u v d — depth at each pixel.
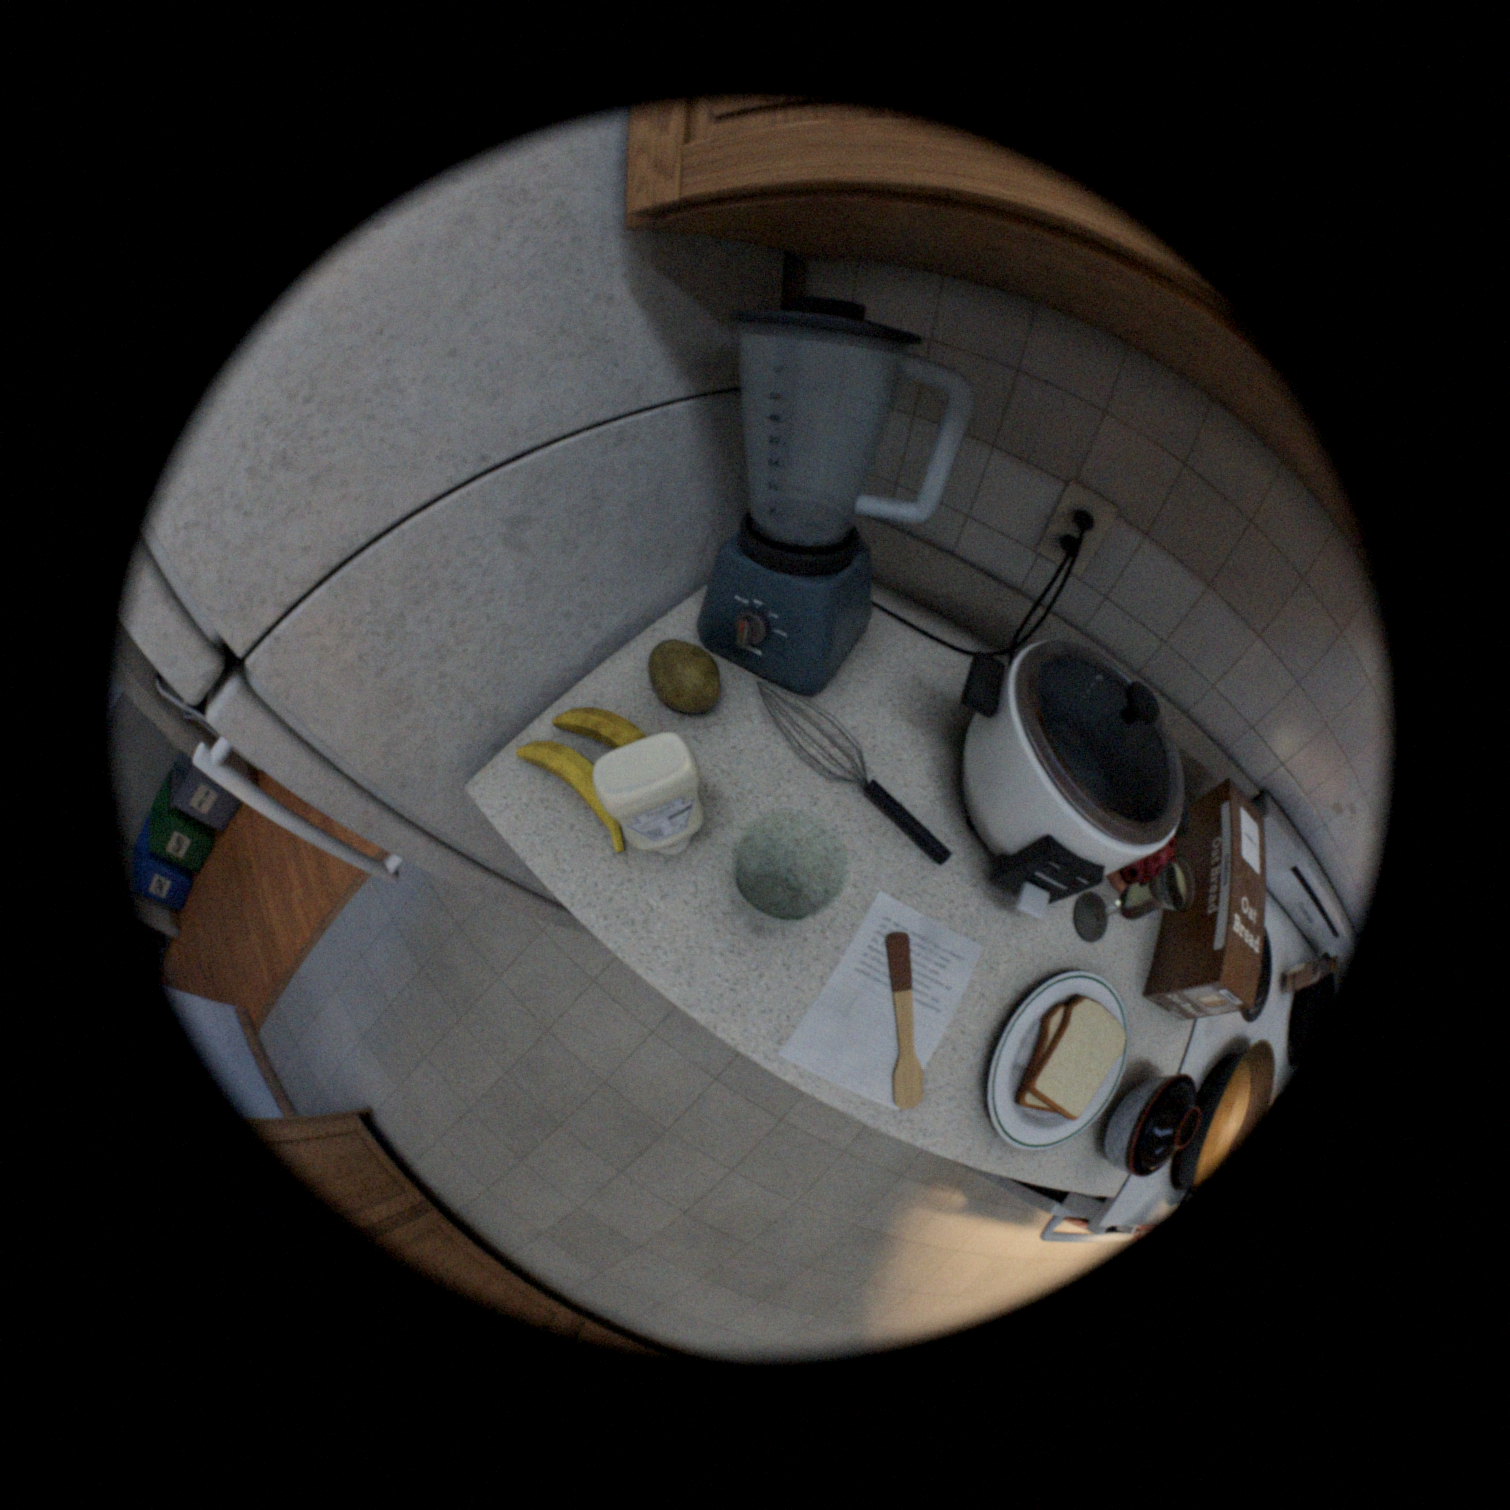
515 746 0.432
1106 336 0.181
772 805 0.410
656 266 0.215
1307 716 0.209
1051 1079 0.221
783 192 0.100
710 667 0.427
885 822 0.404
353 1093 0.603
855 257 0.250
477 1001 0.943
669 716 0.463
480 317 0.156
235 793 0.176
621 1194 0.640
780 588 0.397
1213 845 0.291
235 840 1.000
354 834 1.178
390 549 0.225
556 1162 0.676
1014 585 0.485
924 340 0.318
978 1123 0.229
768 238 0.206
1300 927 0.238
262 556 0.130
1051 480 0.354
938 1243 0.492
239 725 0.155
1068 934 0.331
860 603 0.465
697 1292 0.399
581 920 0.337
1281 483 0.122
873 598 0.597
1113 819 0.237
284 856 1.047
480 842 0.494
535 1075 0.841
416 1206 0.336
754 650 0.464
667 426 0.378
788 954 0.331
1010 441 0.354
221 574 0.103
